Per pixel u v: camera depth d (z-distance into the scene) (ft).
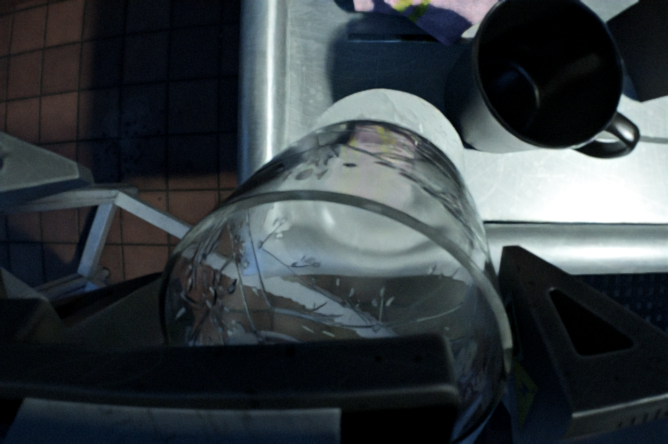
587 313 0.255
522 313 0.279
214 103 3.863
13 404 0.176
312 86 1.024
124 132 3.929
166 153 3.936
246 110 0.930
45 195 0.354
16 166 0.288
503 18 0.730
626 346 0.233
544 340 0.240
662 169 0.999
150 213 3.524
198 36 3.804
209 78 3.847
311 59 1.017
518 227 0.959
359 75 1.016
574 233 0.937
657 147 0.994
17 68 3.911
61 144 3.972
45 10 3.833
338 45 1.011
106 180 3.984
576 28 0.701
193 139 3.905
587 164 1.010
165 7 3.786
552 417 0.225
